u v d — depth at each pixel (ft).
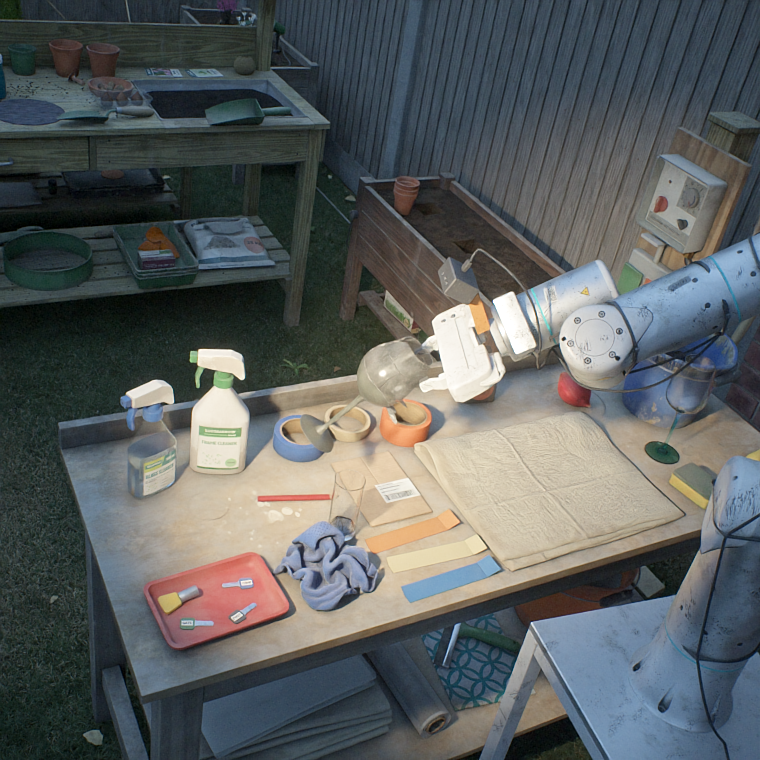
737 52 8.478
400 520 5.451
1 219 13.095
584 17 10.199
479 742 6.481
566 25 10.477
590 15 10.100
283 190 15.353
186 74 10.968
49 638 7.482
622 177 10.015
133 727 6.245
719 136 7.747
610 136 10.093
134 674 4.329
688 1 8.888
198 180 15.182
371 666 6.875
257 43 11.359
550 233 11.254
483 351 4.730
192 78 10.887
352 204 15.287
